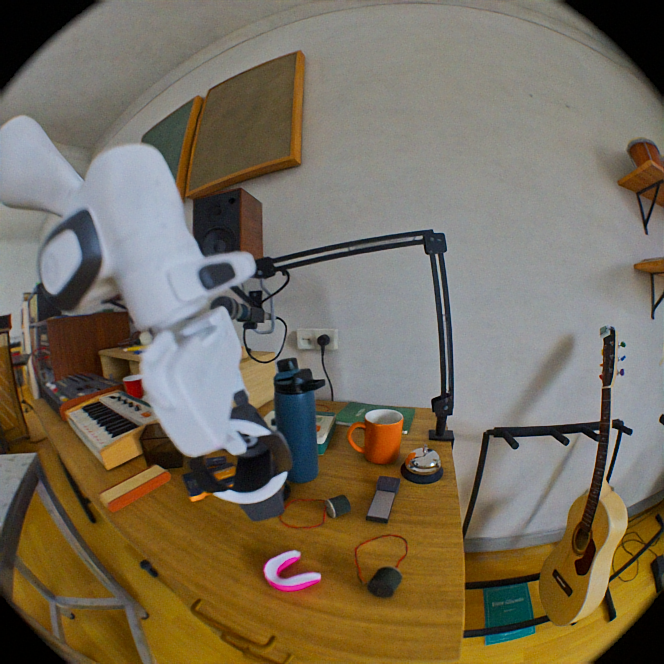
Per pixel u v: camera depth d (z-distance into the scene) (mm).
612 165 375
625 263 456
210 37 669
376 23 540
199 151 872
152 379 139
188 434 161
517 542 698
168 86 986
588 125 366
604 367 467
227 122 805
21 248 2180
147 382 137
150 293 171
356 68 652
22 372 2473
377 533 303
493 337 693
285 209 850
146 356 145
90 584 368
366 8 508
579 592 195
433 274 523
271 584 205
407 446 549
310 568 243
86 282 152
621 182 363
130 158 132
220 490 236
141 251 160
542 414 656
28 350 1891
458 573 205
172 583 262
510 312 663
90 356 976
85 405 557
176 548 241
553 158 499
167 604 477
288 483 432
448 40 473
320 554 268
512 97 483
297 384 408
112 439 427
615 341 426
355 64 648
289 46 702
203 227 651
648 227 356
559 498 637
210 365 222
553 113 430
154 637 288
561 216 542
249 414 292
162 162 161
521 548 689
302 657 193
